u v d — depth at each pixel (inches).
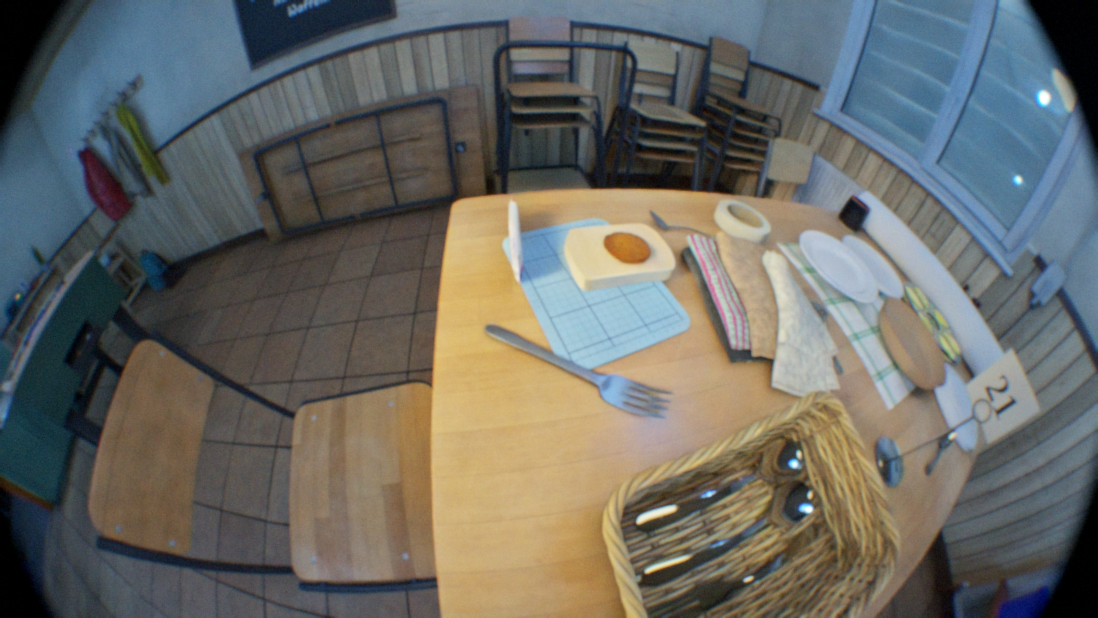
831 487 7.13
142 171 33.38
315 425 20.07
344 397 21.92
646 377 11.53
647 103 55.32
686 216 19.32
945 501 5.29
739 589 5.80
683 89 60.82
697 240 15.27
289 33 32.48
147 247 50.49
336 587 13.00
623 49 31.21
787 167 35.03
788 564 6.29
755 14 41.57
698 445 9.70
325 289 54.63
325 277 57.02
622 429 10.20
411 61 48.01
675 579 6.65
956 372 9.46
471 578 6.98
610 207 19.45
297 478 17.08
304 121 50.22
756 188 63.81
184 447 9.40
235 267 61.23
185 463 9.03
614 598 6.61
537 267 15.27
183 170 42.23
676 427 10.18
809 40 33.81
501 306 13.73
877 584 3.33
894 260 18.76
